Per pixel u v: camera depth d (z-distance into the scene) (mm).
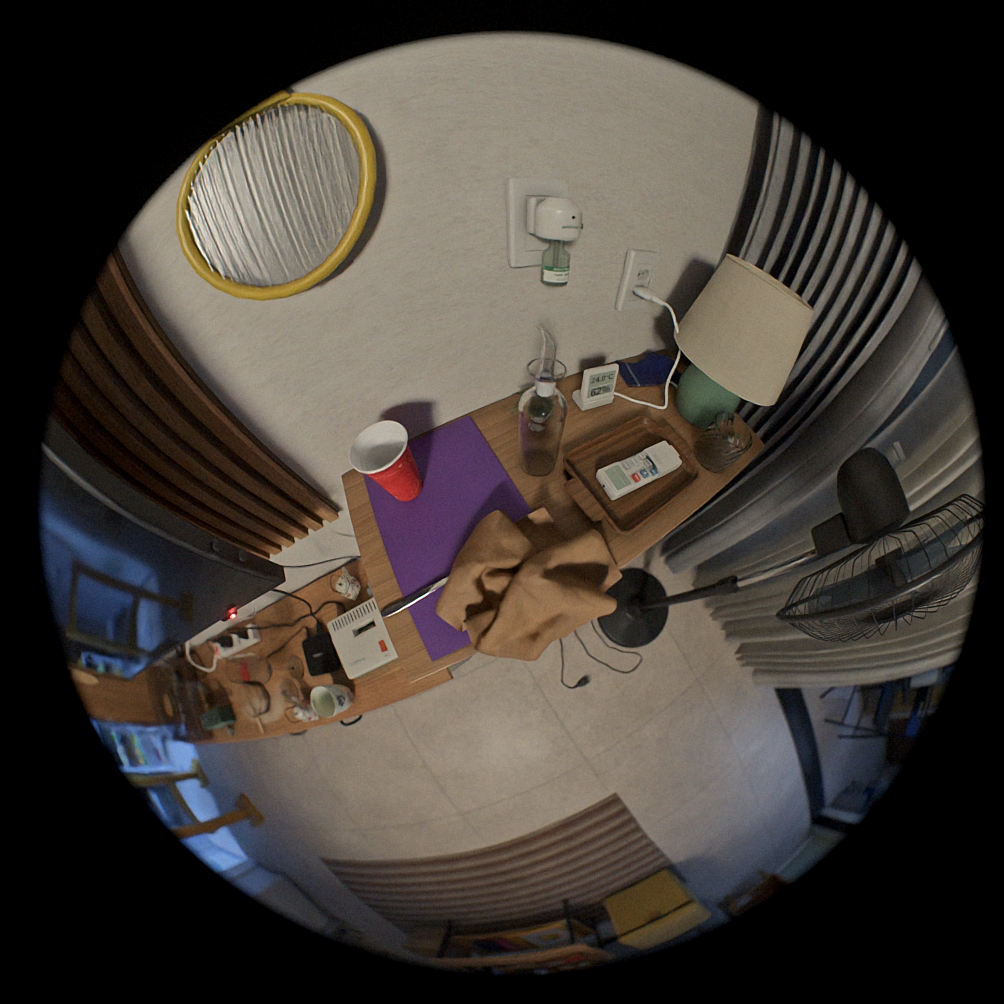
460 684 946
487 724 870
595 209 218
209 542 165
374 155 79
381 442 338
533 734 847
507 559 308
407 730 845
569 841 563
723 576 867
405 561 349
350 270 185
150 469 146
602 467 405
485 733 852
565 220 177
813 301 205
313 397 283
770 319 195
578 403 463
